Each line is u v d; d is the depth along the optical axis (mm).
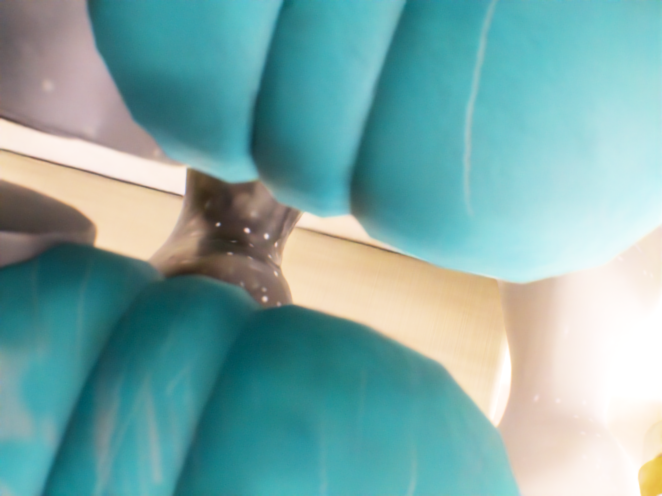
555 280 192
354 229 292
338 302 283
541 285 194
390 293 285
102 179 299
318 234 295
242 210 166
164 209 295
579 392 187
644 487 327
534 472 172
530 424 182
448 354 277
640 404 334
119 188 298
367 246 294
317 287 285
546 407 185
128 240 289
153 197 297
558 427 179
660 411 334
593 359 189
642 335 196
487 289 288
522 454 175
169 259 155
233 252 156
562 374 188
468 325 282
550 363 190
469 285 289
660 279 198
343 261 290
